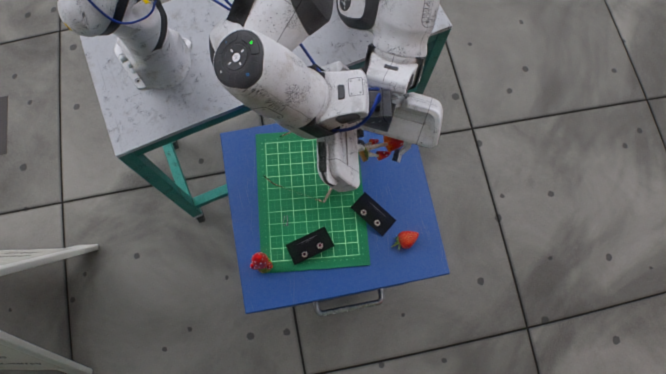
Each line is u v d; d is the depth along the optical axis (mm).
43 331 1854
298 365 1837
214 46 609
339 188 721
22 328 1855
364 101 622
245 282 948
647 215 2014
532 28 2259
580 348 1861
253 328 1873
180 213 1993
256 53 525
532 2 2301
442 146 2087
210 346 1852
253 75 528
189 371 1825
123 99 1213
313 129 635
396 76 691
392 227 981
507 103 2148
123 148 1177
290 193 995
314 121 619
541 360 1849
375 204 988
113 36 1263
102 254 1942
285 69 547
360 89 625
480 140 2097
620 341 1869
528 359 1850
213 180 2033
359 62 1263
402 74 696
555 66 2205
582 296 1918
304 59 1248
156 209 1996
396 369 1837
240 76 531
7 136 2078
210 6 1291
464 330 1879
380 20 707
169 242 1960
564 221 2003
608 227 1998
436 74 2182
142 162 1267
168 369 1826
